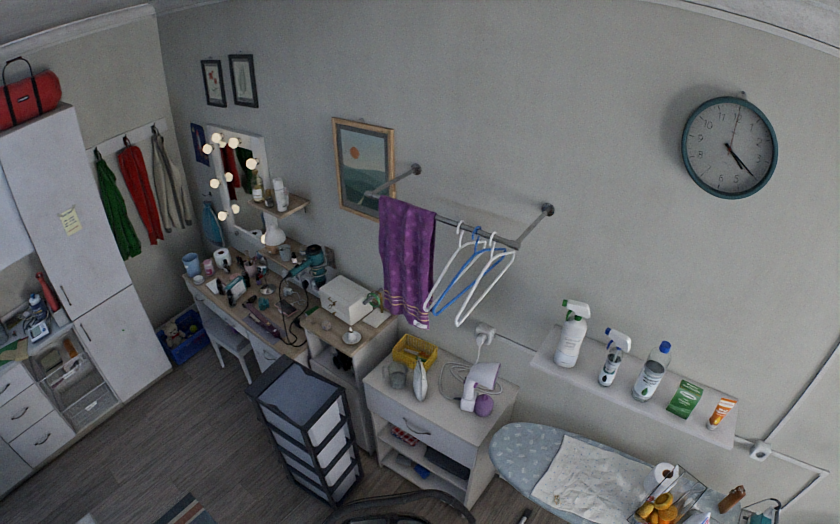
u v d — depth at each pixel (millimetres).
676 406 1223
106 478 2121
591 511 1341
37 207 1745
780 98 820
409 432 1935
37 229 1777
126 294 2422
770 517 1116
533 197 1438
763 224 993
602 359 1465
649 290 1325
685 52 929
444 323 2018
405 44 1430
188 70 2366
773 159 875
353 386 2138
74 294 2084
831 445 1052
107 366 2400
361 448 2556
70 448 2239
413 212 1396
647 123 1091
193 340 3262
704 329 1251
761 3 724
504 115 1354
